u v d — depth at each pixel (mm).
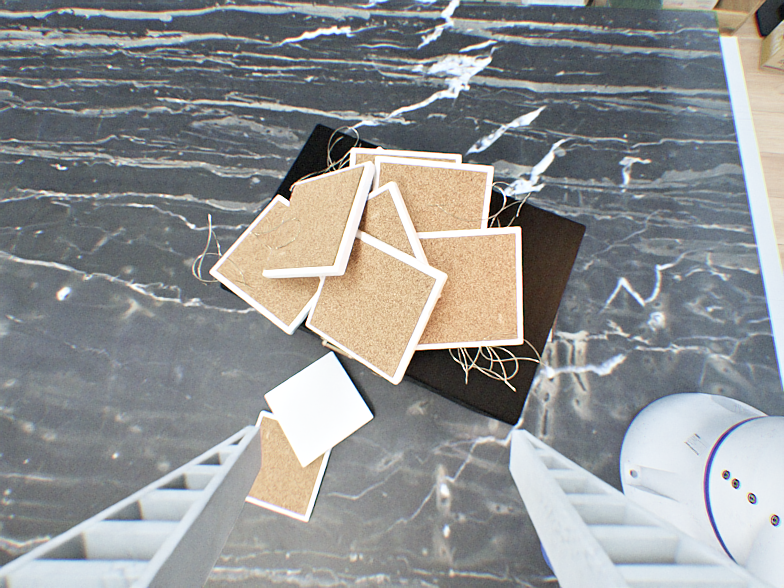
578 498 88
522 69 626
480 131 595
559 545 86
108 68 650
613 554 77
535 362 330
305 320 346
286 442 467
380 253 296
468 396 324
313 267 296
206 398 494
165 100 628
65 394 500
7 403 499
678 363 490
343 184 314
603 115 598
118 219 569
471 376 328
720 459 348
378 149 349
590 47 635
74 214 574
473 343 323
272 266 329
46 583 65
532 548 437
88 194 583
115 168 594
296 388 479
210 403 492
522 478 110
